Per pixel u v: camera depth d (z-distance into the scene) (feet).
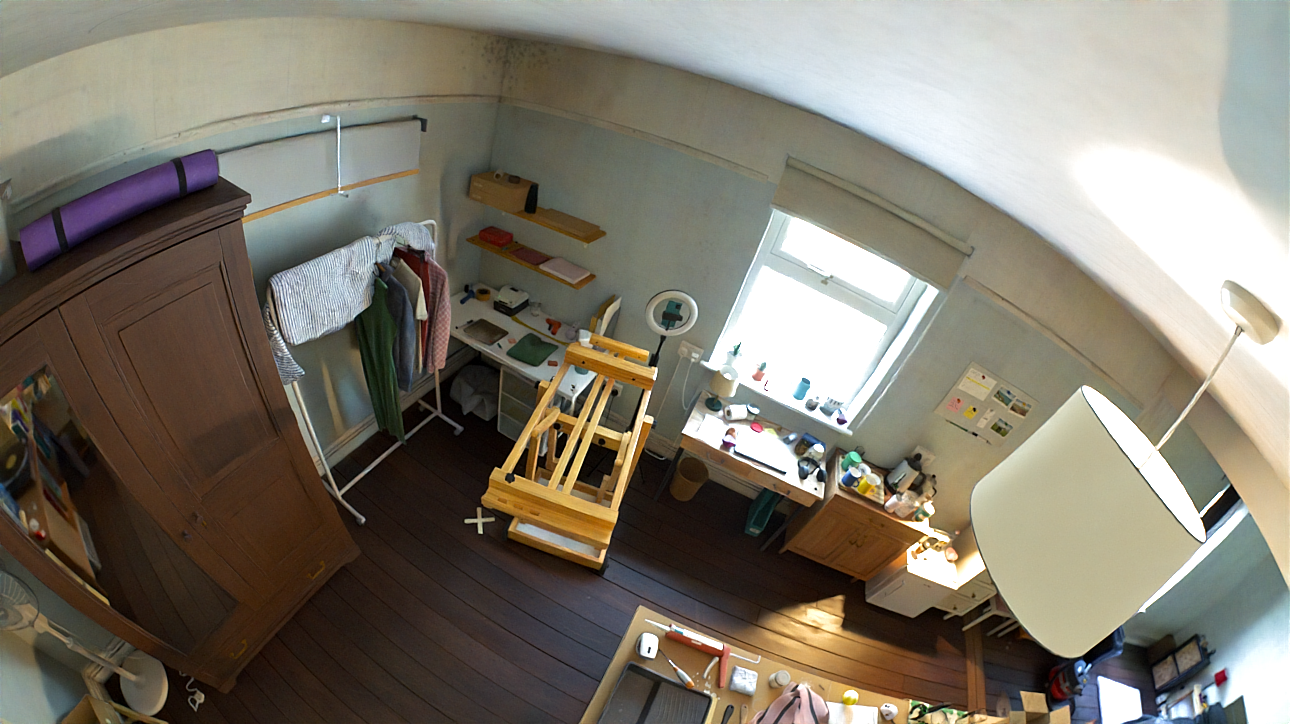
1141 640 6.183
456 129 6.792
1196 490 4.217
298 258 4.948
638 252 7.942
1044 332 5.376
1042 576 0.890
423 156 6.412
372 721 3.955
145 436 2.066
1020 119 0.960
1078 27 0.321
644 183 7.233
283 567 4.268
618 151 7.110
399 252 5.957
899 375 6.994
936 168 4.524
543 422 5.460
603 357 6.189
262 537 3.817
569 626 6.318
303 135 3.993
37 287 0.821
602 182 7.518
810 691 4.046
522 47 6.676
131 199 1.593
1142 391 4.638
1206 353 1.439
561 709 5.102
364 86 4.572
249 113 3.188
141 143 2.009
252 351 3.152
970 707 5.611
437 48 5.333
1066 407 1.096
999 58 0.654
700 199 6.998
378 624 5.234
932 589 6.858
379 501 7.028
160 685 2.333
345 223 5.535
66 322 1.143
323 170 4.504
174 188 1.977
